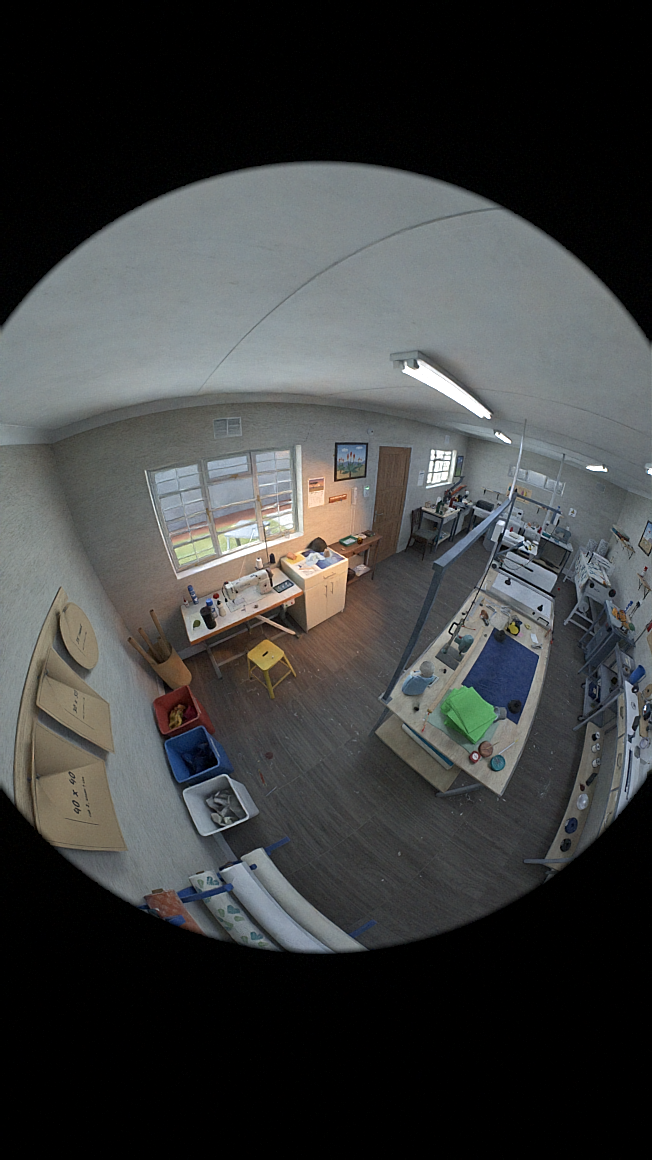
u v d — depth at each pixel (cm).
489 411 130.7
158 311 25.3
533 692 100.1
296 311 40.0
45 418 47.7
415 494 401.2
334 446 242.5
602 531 258.4
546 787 72.2
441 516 400.1
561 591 310.3
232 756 142.2
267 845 78.4
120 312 19.0
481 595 196.3
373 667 229.1
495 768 66.7
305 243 14.6
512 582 210.6
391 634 268.9
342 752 151.5
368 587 351.2
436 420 319.4
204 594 217.2
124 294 14.4
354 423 244.6
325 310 39.8
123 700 99.9
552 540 344.4
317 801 113.9
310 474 239.8
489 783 61.5
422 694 118.4
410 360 65.5
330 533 299.2
